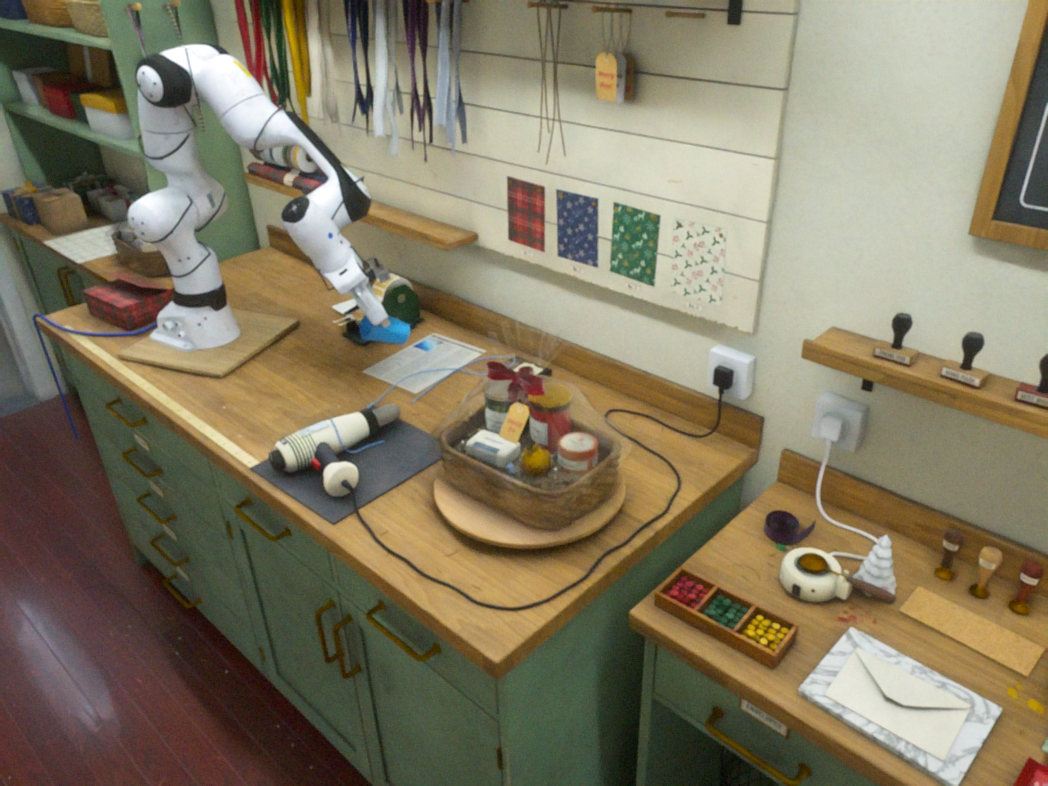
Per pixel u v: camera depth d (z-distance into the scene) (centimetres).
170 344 207.9
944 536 137.2
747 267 150.6
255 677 233.2
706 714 136.4
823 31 127.8
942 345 133.6
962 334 130.8
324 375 196.7
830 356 135.3
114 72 300.9
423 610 130.6
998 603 135.1
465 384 191.2
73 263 286.0
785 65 131.7
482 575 136.5
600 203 168.8
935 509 145.0
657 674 141.5
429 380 193.2
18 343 355.2
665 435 170.8
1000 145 115.3
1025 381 127.0
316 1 198.0
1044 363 117.5
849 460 153.9
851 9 123.8
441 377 194.3
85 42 243.5
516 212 186.7
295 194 230.1
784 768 128.2
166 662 238.8
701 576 137.8
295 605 184.8
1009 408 118.8
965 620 131.5
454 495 148.9
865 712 116.1
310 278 249.0
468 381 192.4
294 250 263.8
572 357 192.5
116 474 249.5
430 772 166.7
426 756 164.9
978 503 139.8
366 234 235.8
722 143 144.5
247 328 216.4
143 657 240.7
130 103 238.3
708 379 165.0
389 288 211.2
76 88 289.1
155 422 202.1
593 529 140.7
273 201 265.3
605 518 142.5
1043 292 120.6
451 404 183.7
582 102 162.2
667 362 175.6
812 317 147.8
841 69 128.1
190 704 225.9
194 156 188.3
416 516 150.2
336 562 157.0
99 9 239.0
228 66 168.2
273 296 238.0
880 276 136.3
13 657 242.3
